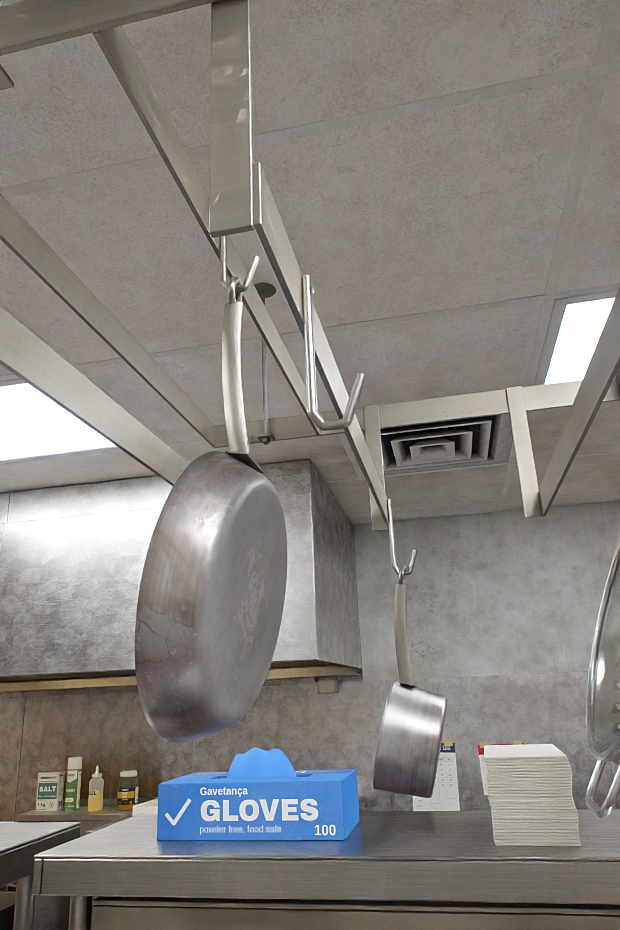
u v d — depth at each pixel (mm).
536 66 966
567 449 910
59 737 3516
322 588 2482
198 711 556
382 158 1120
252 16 878
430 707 1031
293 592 2350
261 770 880
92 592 2515
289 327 1623
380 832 821
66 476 2612
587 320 1652
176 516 547
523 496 1212
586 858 664
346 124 1048
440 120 1050
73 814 3042
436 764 990
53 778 3220
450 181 1178
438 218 1269
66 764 3463
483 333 1688
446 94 1005
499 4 876
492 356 1807
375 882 696
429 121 1051
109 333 969
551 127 1073
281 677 3208
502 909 695
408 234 1310
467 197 1218
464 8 879
